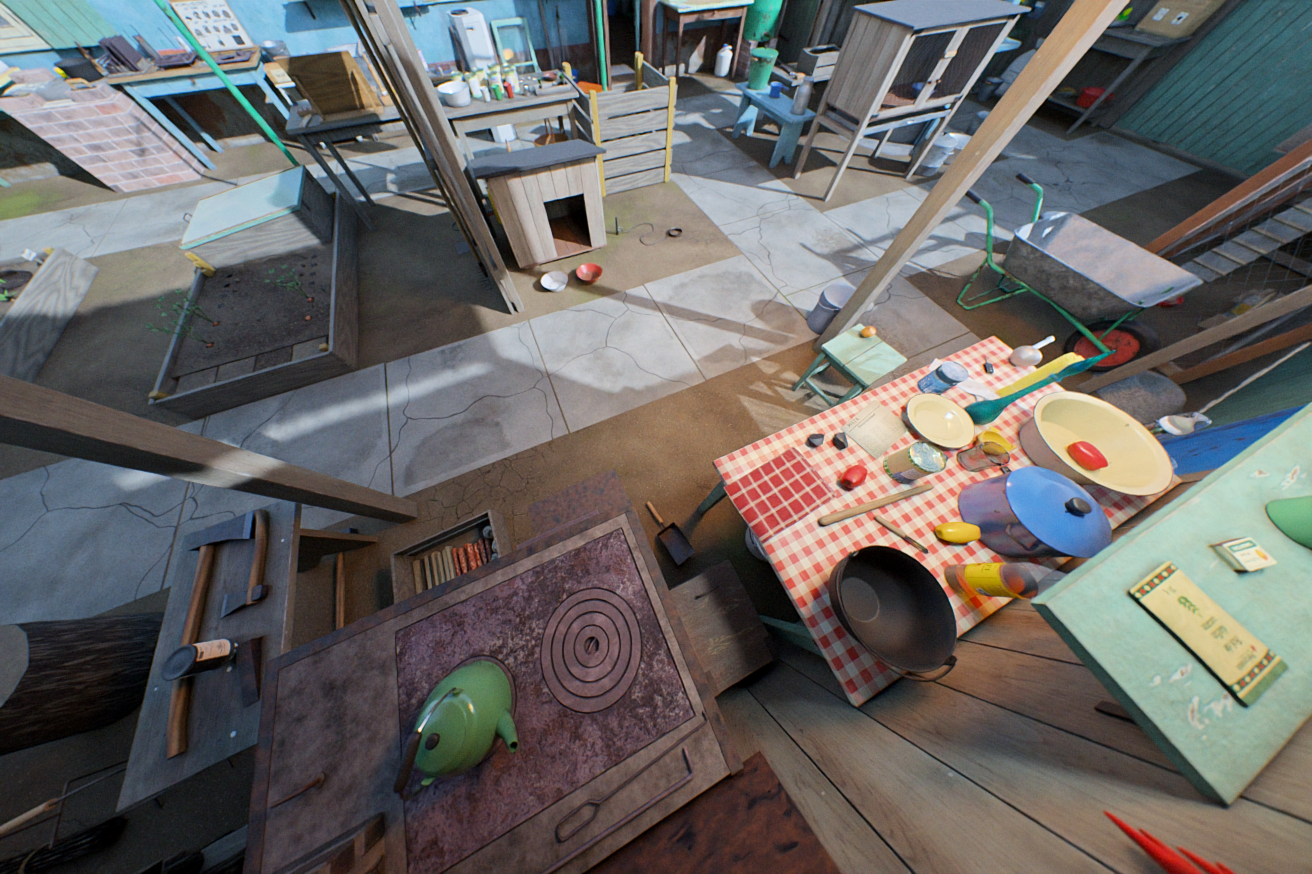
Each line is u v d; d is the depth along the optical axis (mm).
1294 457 532
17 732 1038
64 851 1085
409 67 1234
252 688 961
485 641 816
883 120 2821
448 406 1986
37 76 2755
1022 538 800
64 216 3004
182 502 1698
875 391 1152
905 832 460
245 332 2065
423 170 3426
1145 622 419
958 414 1067
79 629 1186
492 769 703
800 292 2489
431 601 860
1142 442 951
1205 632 403
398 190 3228
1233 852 313
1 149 3132
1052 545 756
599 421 1933
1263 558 443
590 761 709
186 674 900
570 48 4157
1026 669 624
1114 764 421
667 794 678
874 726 666
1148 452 936
